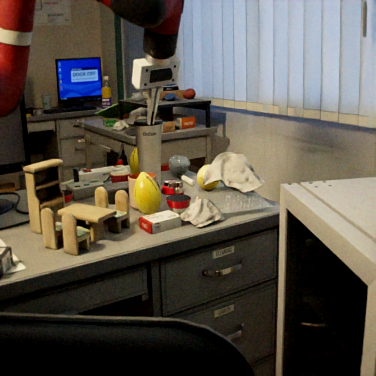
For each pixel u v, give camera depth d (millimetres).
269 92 2509
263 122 2696
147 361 434
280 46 2382
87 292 1040
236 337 1309
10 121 1358
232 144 2979
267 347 1385
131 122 2905
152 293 1135
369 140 2084
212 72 2940
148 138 1509
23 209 1370
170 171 1770
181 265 1166
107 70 4562
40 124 3752
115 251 1056
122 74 4252
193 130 2712
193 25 3030
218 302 1251
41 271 962
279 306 1175
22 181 3908
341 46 2045
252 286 1314
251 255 1287
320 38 2161
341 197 1002
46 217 1062
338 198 996
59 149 3873
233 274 1263
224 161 1328
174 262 1153
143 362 435
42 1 4234
